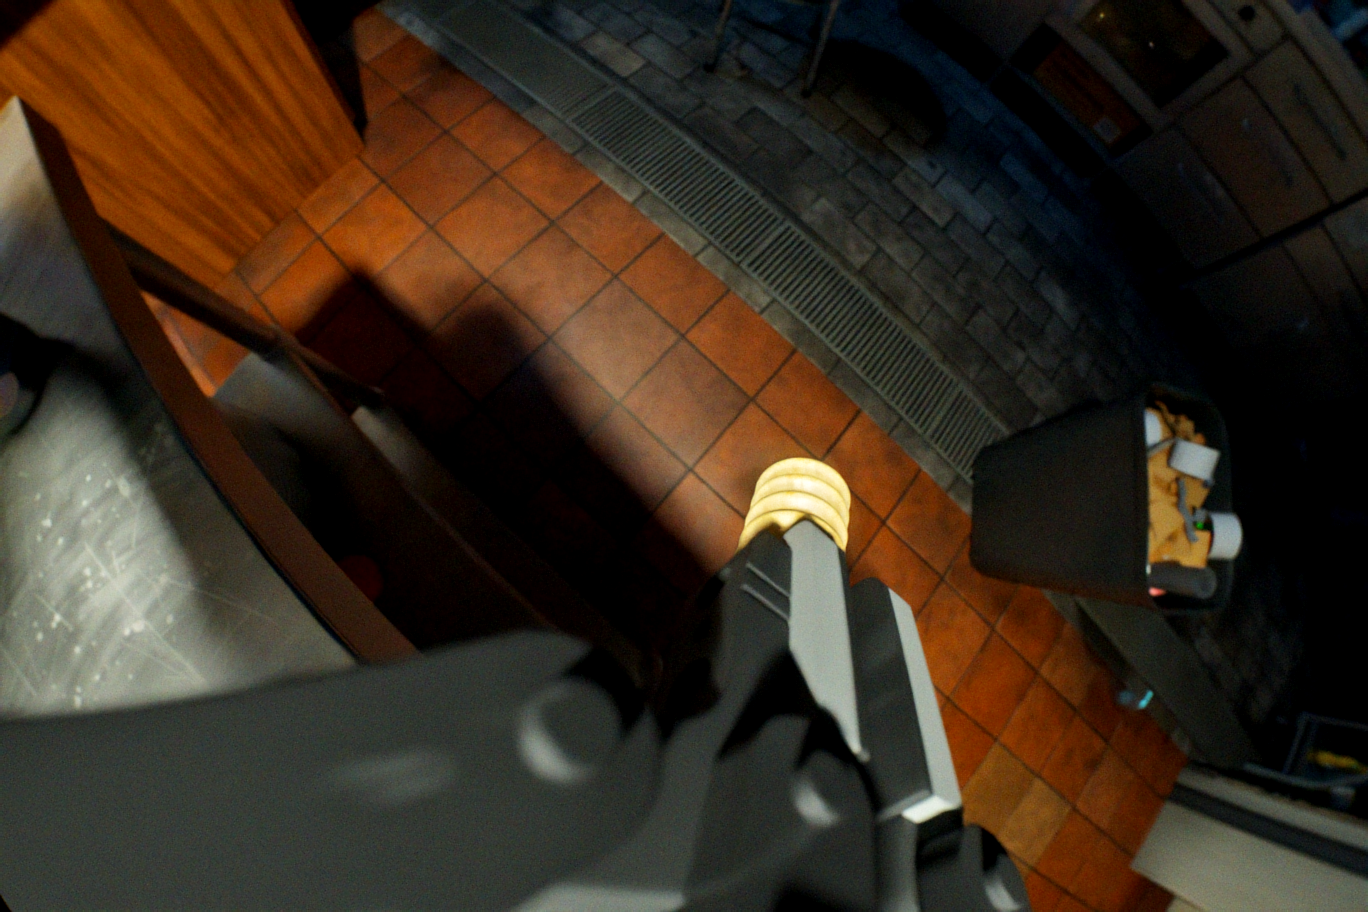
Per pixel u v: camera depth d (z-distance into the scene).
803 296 1.152
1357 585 1.342
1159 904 0.958
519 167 1.094
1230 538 0.631
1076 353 1.286
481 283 1.032
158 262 0.318
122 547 0.146
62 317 0.153
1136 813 1.069
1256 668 1.248
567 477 0.991
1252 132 0.885
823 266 1.184
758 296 1.133
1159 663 1.164
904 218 1.256
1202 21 0.795
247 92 0.687
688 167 1.166
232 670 0.149
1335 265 0.891
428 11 1.141
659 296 1.092
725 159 1.191
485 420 0.983
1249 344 1.273
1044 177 1.405
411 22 1.127
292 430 0.506
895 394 1.159
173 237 0.745
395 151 1.050
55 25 0.328
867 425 1.120
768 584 0.058
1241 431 1.409
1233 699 1.206
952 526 1.114
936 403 1.176
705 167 1.174
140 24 0.438
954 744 1.021
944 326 1.209
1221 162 1.008
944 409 1.164
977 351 1.214
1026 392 1.224
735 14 1.310
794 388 1.106
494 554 0.810
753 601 0.052
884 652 0.058
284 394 0.511
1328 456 1.349
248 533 0.160
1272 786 1.192
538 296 1.047
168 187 0.670
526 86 1.146
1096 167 1.484
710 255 1.133
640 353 1.062
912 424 1.141
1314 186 0.832
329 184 1.007
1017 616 1.105
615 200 1.118
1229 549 0.634
